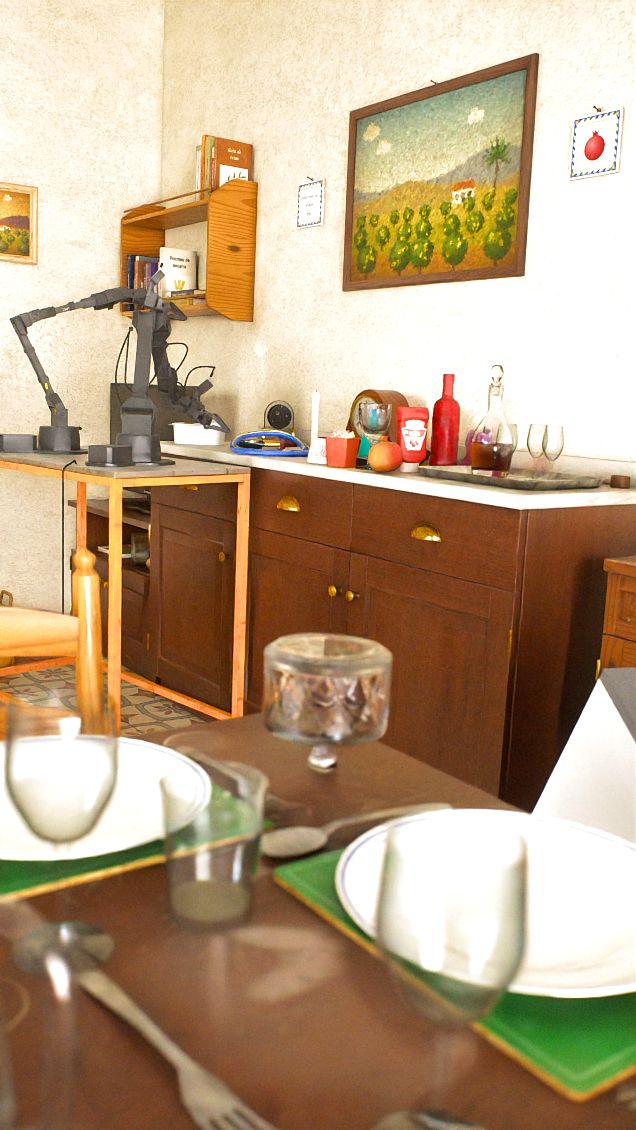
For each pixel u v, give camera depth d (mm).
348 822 812
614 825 1468
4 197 3881
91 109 4027
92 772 894
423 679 2401
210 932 663
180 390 3728
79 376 4188
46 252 4020
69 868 730
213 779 924
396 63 2999
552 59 2523
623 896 702
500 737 2203
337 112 3246
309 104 3365
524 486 2199
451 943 641
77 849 720
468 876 734
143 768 887
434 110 2871
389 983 614
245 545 2934
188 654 3362
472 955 628
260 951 643
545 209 2578
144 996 590
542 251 2596
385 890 687
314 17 3310
